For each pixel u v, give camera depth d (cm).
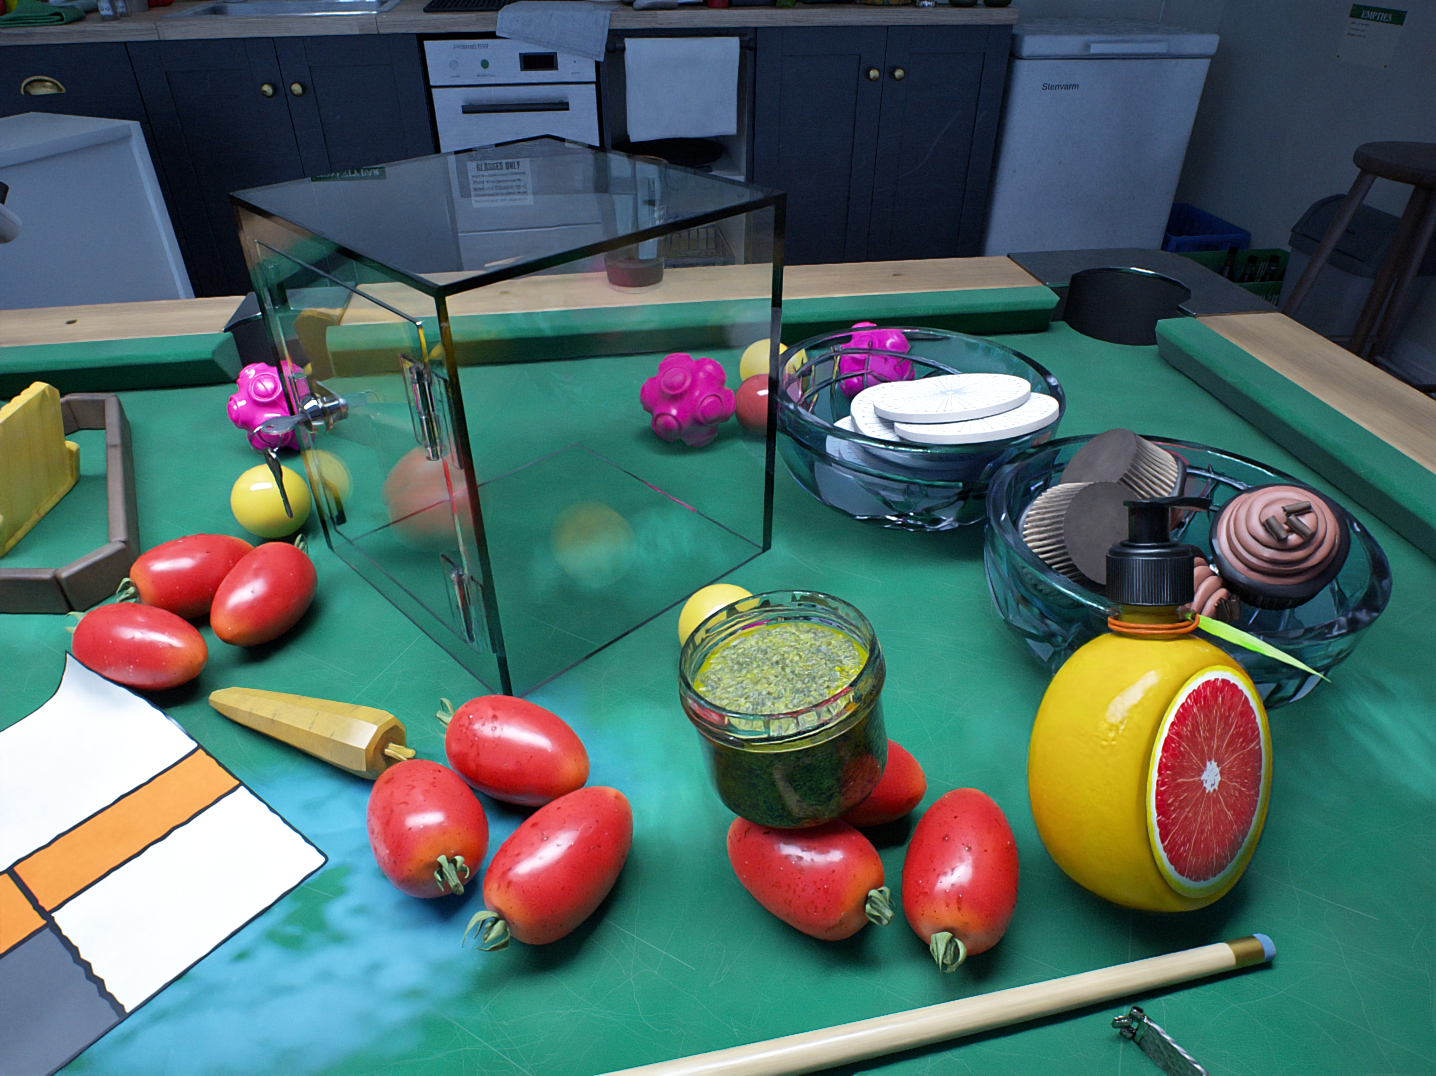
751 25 242.6
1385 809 44.7
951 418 57.1
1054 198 287.4
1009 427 54.4
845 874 36.5
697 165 279.5
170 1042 35.2
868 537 63.8
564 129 253.2
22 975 37.3
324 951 38.5
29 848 42.4
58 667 52.7
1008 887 36.9
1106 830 35.4
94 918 39.5
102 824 43.5
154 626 48.8
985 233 294.8
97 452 73.2
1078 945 38.9
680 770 46.7
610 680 52.1
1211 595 48.3
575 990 37.2
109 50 223.8
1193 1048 35.3
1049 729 37.8
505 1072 34.5
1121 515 47.0
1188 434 76.3
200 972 37.7
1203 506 39.1
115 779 45.8
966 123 268.7
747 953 38.6
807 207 275.2
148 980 37.2
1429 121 245.8
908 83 259.8
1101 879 36.6
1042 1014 35.7
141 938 38.7
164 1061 34.6
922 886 37.1
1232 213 323.8
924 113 265.2
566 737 43.0
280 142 241.7
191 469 71.1
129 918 39.5
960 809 39.3
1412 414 70.8
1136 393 82.6
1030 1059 35.0
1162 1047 34.2
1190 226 340.5
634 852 42.7
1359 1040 35.5
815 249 282.9
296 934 39.1
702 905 40.4
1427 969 37.8
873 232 282.0
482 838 39.5
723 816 44.4
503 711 43.3
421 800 38.8
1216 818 37.1
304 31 226.9
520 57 241.8
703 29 244.8
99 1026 35.6
